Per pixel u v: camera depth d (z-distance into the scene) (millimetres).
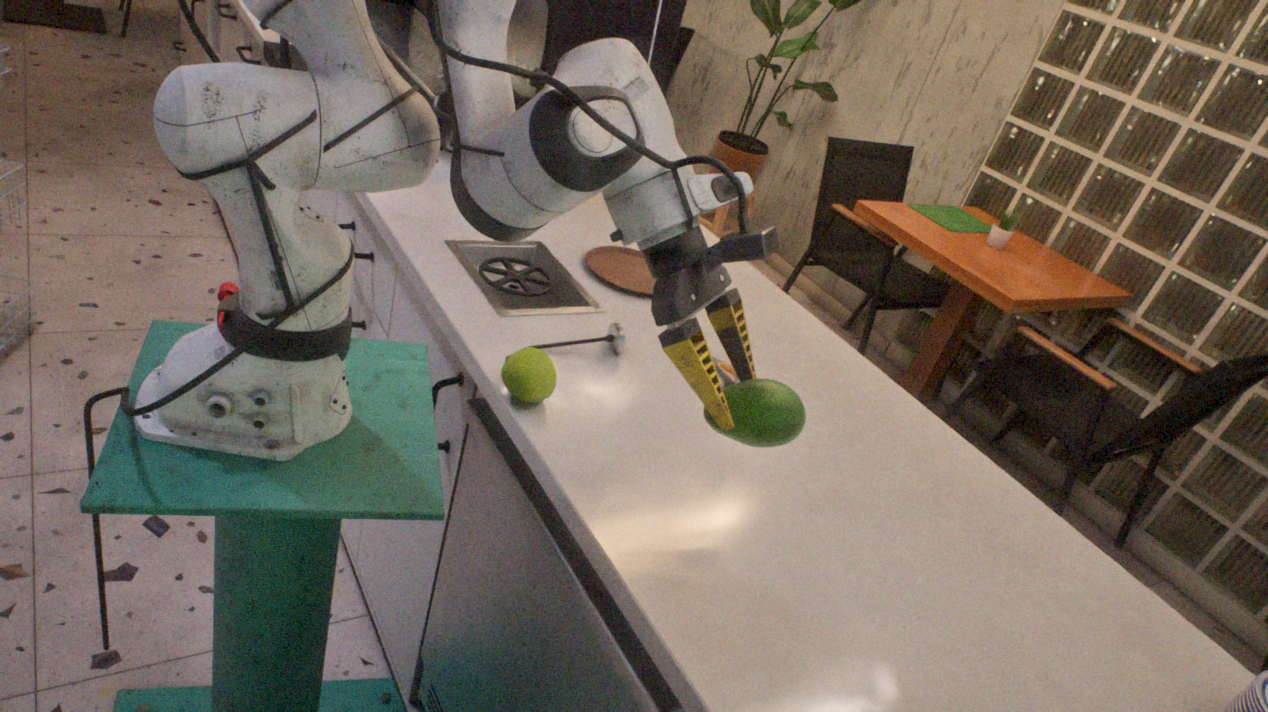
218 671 1129
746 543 940
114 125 3551
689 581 865
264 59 2196
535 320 1241
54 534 1774
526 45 1734
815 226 3232
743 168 3877
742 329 855
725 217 3995
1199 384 2167
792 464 1100
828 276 3905
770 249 744
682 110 4726
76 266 2615
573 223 1596
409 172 822
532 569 1069
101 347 2322
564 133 666
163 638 1641
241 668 1099
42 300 2427
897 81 3507
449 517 1317
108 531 1817
